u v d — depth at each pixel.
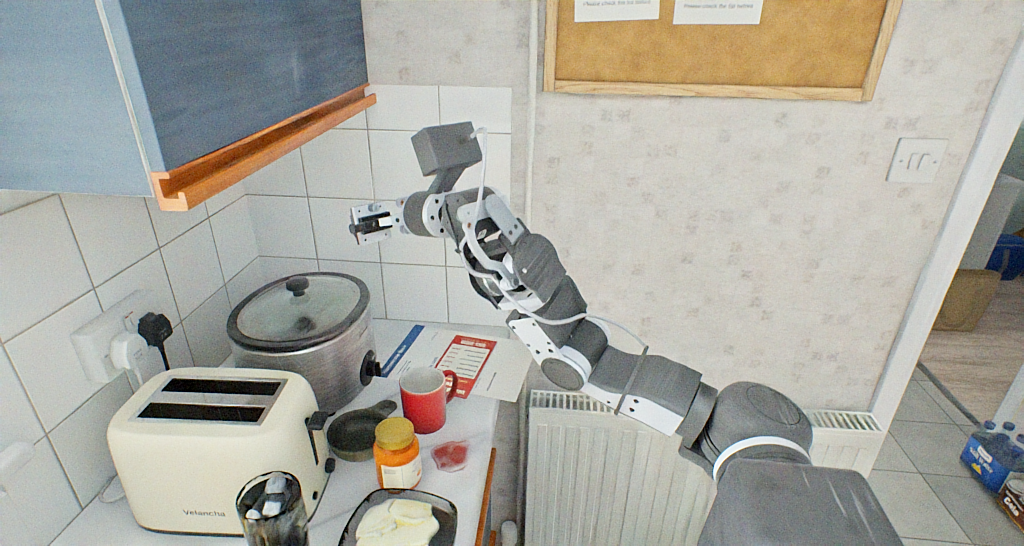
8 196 0.703
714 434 0.608
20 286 0.724
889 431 2.309
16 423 0.730
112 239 0.870
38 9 0.479
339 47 0.935
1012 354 2.819
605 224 1.189
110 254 0.867
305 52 0.814
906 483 2.062
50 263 0.765
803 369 1.298
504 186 1.167
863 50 0.977
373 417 1.003
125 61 0.494
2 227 0.698
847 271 1.179
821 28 0.969
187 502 0.764
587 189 1.159
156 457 0.730
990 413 2.416
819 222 1.138
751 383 0.629
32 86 0.511
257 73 0.689
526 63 1.060
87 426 0.841
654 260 1.214
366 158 1.171
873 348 1.254
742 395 0.603
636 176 1.135
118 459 0.743
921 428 2.327
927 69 0.993
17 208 0.715
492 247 0.634
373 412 0.999
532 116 1.073
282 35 0.745
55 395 0.784
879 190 1.096
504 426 1.471
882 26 0.952
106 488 0.876
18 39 0.493
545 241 0.622
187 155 0.568
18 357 0.727
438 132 0.593
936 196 1.090
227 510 0.768
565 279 0.656
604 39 1.014
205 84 0.590
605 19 0.998
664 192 1.144
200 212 1.083
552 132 1.113
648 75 1.034
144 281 0.943
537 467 1.385
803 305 1.225
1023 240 3.462
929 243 1.133
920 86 1.006
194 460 0.730
